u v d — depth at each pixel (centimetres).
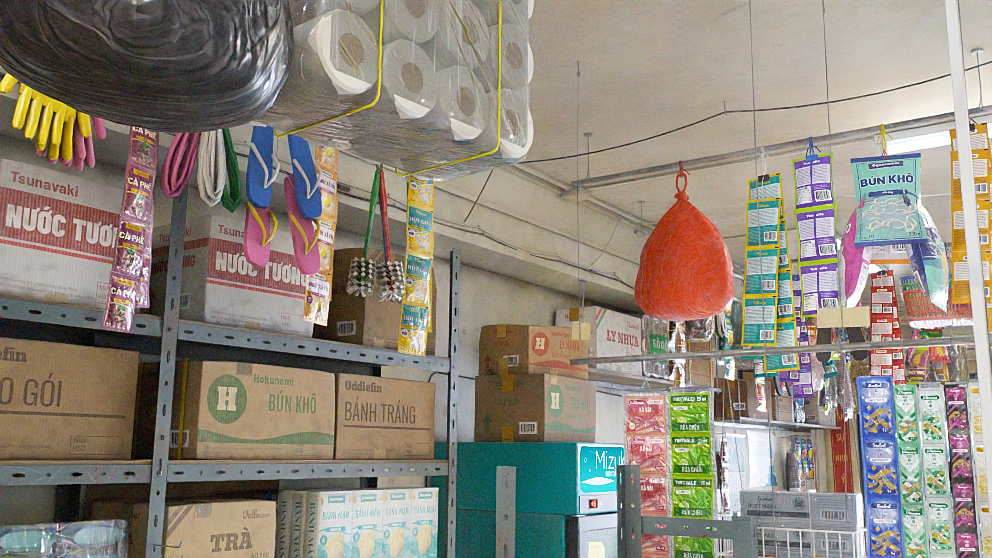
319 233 224.2
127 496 236.6
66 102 93.3
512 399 327.3
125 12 83.7
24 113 159.6
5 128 215.3
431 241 260.2
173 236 211.9
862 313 192.9
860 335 379.8
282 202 277.4
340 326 270.0
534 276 390.1
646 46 235.2
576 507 299.0
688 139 304.5
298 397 242.9
